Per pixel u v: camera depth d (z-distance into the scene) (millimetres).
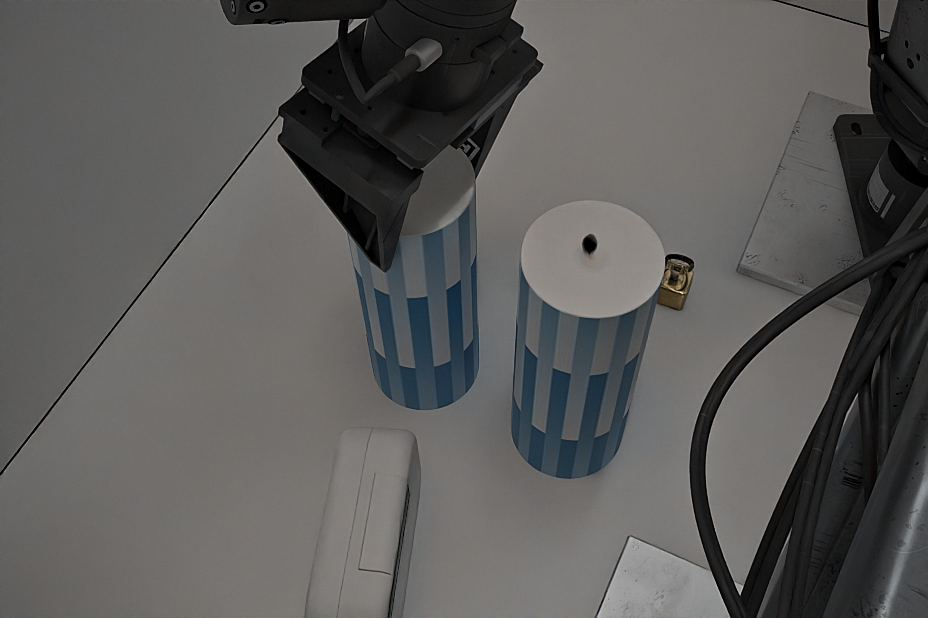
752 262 753
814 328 734
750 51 890
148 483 678
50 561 650
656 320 741
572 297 510
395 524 567
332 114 468
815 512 358
